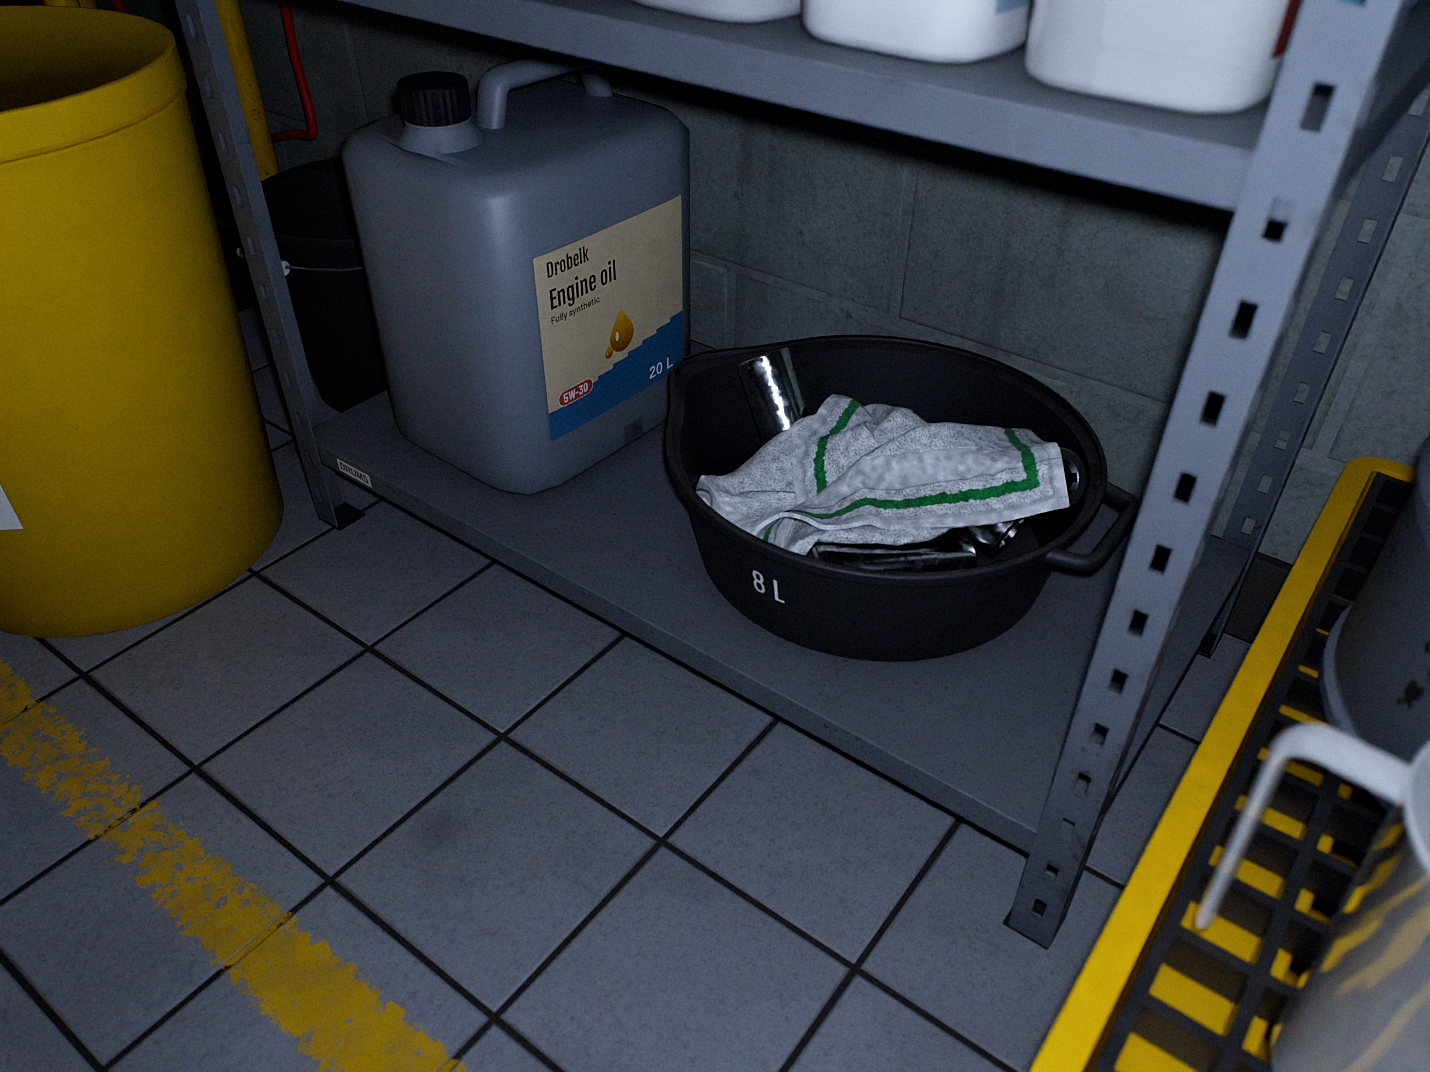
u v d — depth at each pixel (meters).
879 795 0.971
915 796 0.971
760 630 0.963
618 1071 0.776
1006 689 0.910
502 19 0.717
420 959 0.843
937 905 0.884
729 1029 0.801
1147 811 0.961
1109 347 1.066
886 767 0.866
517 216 0.935
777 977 0.834
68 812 0.946
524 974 0.833
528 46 1.331
